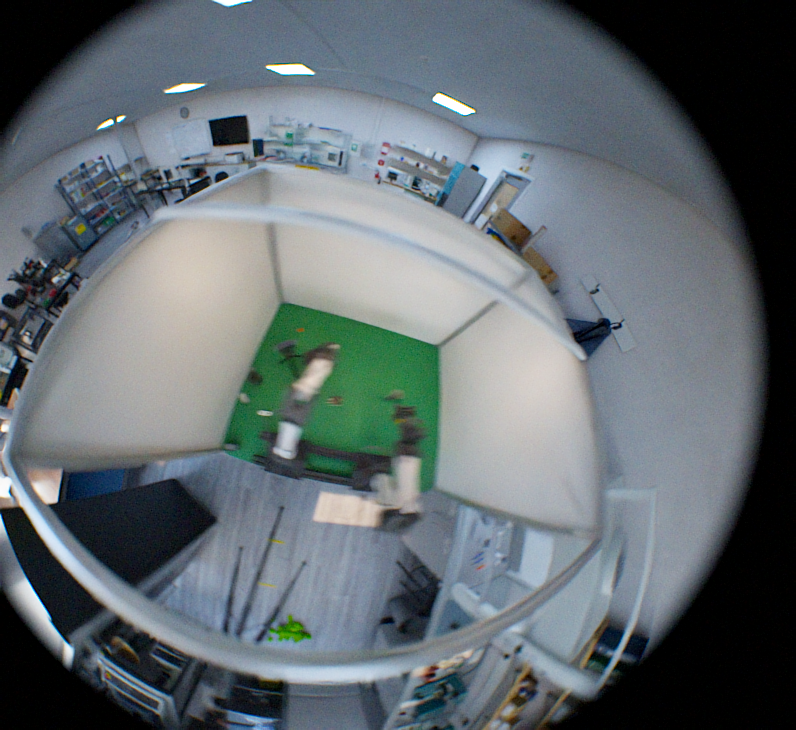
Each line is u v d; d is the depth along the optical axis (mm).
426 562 782
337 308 1101
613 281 477
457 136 1904
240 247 523
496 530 540
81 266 1465
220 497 1098
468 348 909
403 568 1018
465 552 641
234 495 1139
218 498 1089
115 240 1938
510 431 522
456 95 753
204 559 800
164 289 291
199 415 532
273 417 828
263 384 884
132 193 2059
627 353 410
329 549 1101
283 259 807
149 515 546
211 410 609
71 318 100
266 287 844
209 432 607
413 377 1085
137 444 264
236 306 635
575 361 325
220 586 715
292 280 938
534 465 381
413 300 907
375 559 1109
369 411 943
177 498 857
